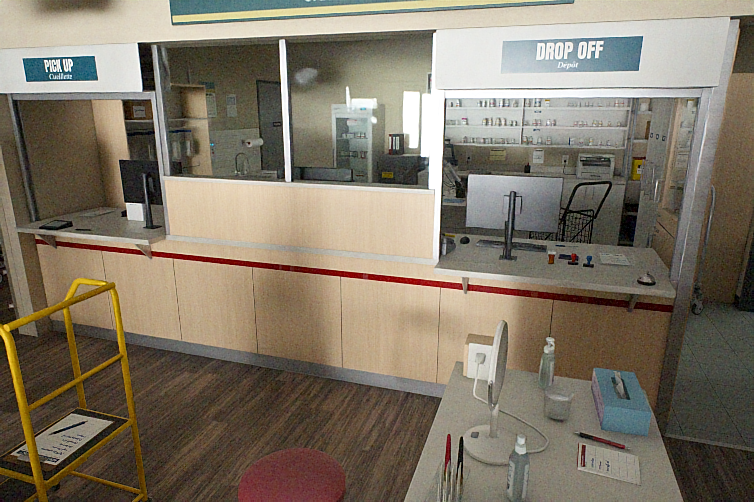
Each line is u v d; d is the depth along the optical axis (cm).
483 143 702.6
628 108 634.4
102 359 372.5
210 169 566.7
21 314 408.0
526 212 294.4
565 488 118.6
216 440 282.2
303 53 768.8
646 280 255.8
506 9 243.5
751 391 332.3
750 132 442.9
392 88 741.1
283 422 298.4
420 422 298.7
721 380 345.6
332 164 800.8
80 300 184.9
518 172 700.7
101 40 318.3
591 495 116.5
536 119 691.5
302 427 293.8
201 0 287.4
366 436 285.9
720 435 287.5
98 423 210.8
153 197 374.4
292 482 154.5
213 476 254.6
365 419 301.5
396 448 275.9
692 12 221.4
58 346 392.6
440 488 109.1
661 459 128.5
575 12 235.0
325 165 804.9
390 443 280.0
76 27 321.5
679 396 326.3
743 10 215.8
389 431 290.4
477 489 118.3
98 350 386.3
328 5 266.1
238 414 306.1
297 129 803.8
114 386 336.5
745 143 446.1
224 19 286.1
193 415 305.0
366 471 258.4
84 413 218.4
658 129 505.9
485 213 301.9
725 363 368.7
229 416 304.1
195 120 556.5
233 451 273.2
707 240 433.9
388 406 314.7
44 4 324.5
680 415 306.1
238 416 304.1
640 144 660.8
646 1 225.5
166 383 340.3
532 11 240.3
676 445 278.8
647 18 227.0
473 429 137.1
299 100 790.3
